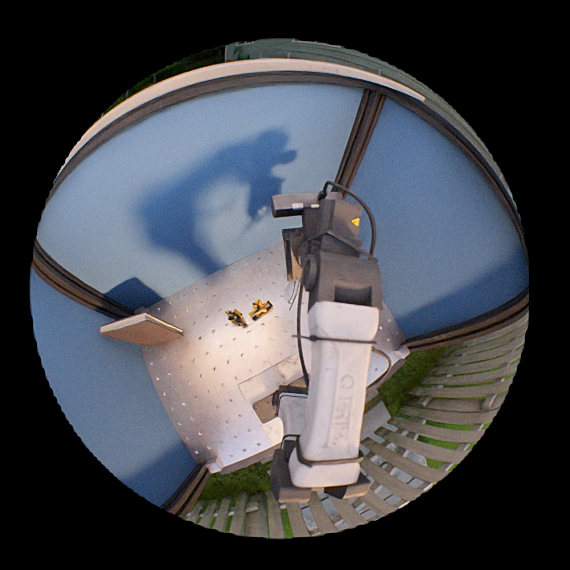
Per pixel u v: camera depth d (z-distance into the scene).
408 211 0.441
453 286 0.402
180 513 0.163
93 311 0.407
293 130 0.353
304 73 0.205
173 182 0.327
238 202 0.476
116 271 0.417
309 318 0.217
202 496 0.863
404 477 0.957
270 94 0.253
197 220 0.453
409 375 1.304
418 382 1.230
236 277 0.705
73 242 0.263
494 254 0.257
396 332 0.678
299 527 0.426
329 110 0.331
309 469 0.134
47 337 0.183
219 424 0.530
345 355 0.170
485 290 0.309
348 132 0.414
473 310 0.359
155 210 0.356
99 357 0.355
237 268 0.718
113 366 0.396
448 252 0.381
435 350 1.345
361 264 0.202
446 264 0.400
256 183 0.449
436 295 0.467
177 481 0.315
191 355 0.601
